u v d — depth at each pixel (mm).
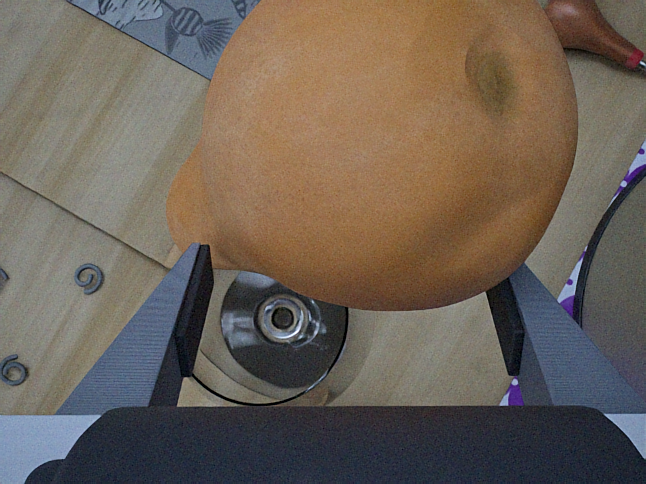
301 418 65
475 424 62
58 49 484
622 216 449
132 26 481
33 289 483
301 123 116
